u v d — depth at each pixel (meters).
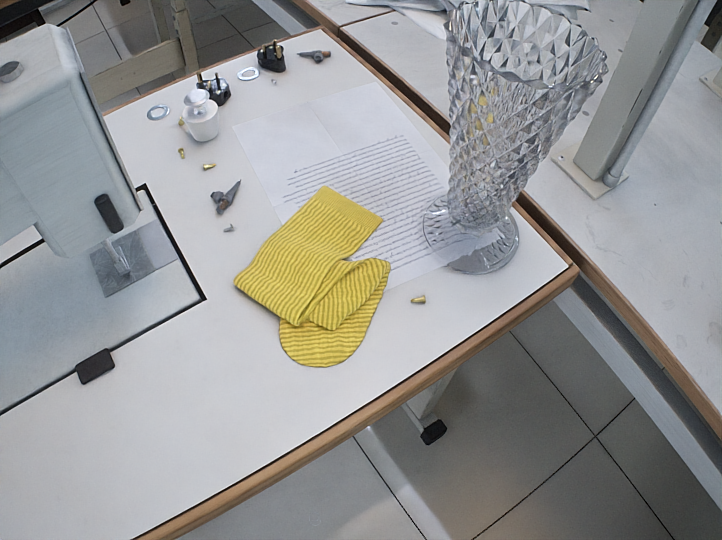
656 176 0.613
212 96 0.630
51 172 0.329
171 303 0.496
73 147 0.326
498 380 1.249
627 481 1.108
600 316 0.570
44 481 0.395
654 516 1.057
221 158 0.598
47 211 0.351
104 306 0.491
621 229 0.563
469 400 1.221
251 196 0.568
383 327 0.490
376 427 1.182
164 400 0.445
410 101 0.660
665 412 0.520
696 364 0.474
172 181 0.578
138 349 0.469
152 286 0.505
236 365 0.466
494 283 0.519
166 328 0.482
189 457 0.419
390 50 0.721
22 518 0.374
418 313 0.499
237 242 0.536
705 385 0.461
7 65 0.275
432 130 0.632
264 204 0.563
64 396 0.439
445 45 0.735
